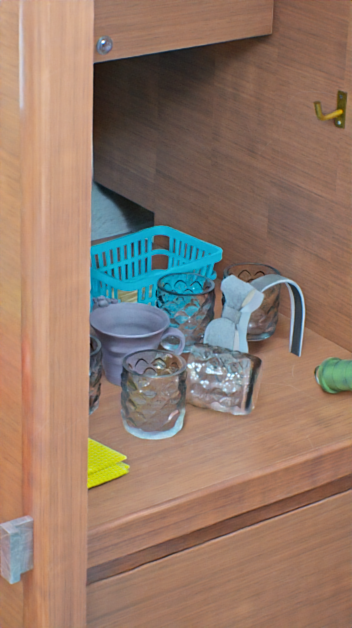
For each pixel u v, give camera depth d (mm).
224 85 2400
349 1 2140
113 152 2684
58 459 1623
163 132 2554
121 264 2453
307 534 2052
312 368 2244
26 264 1557
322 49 2205
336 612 2143
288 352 2288
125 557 1878
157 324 2189
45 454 1614
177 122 2517
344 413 2127
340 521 2082
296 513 2026
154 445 2034
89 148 1510
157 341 2157
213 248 2421
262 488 1948
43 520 1646
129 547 1851
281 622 2084
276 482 1959
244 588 2018
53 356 1573
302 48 2238
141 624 1932
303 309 2245
